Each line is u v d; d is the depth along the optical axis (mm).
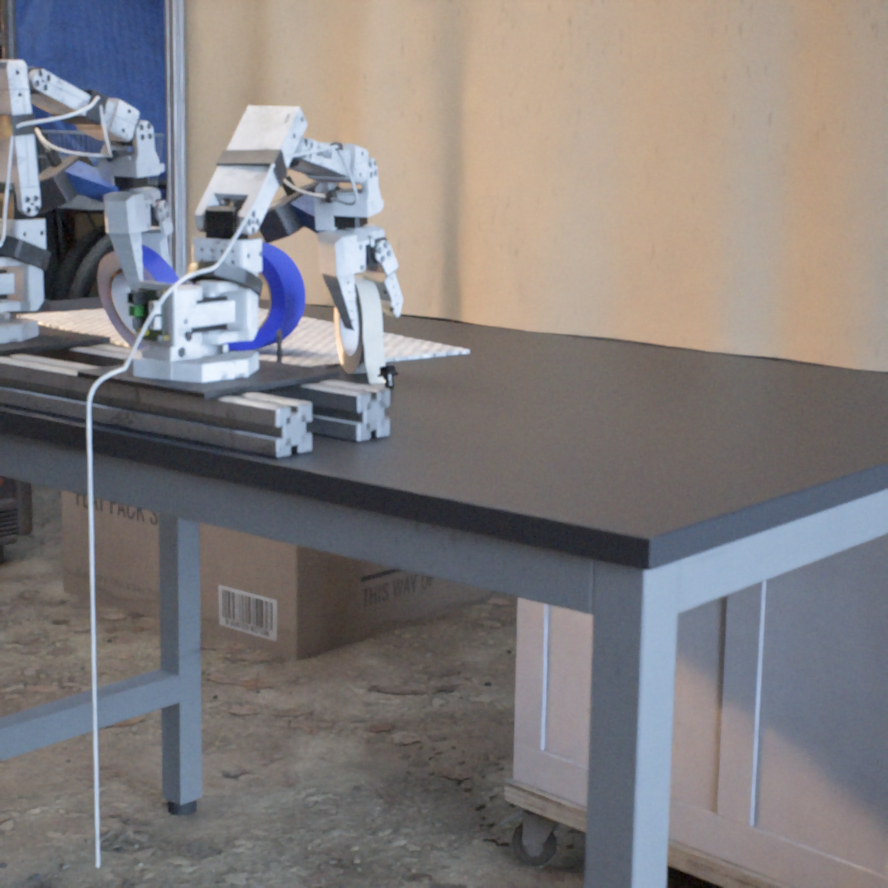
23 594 3819
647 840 1256
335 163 1679
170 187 2553
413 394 1733
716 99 2010
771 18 1961
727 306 2037
